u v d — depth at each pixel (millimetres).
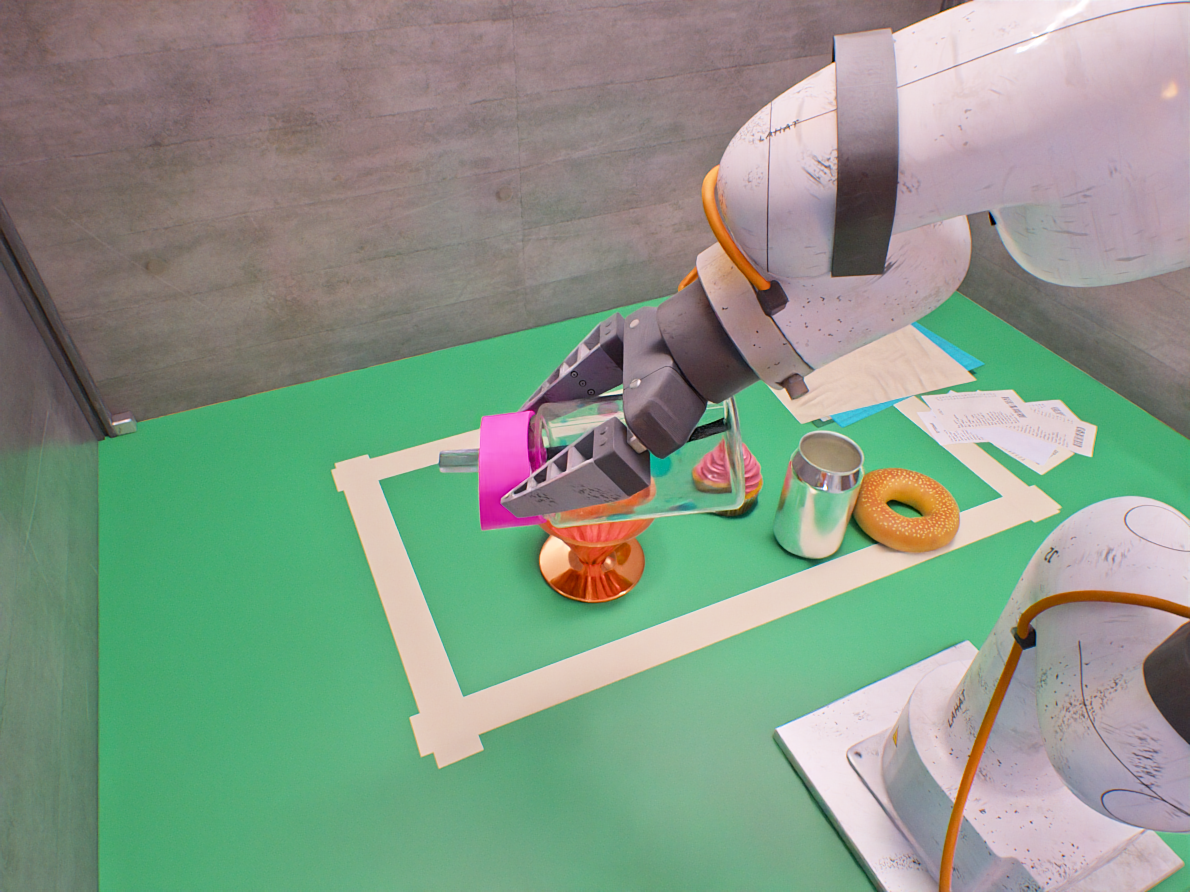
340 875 531
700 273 358
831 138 278
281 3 699
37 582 576
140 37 671
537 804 568
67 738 547
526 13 792
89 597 679
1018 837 471
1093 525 393
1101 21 233
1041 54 240
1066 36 237
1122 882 523
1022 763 465
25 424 650
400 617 689
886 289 324
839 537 726
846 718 610
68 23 645
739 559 744
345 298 899
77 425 799
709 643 673
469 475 826
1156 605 336
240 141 753
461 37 780
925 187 263
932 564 742
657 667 655
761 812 566
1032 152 246
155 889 523
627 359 397
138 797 569
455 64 793
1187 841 554
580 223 971
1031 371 978
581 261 1007
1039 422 900
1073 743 326
